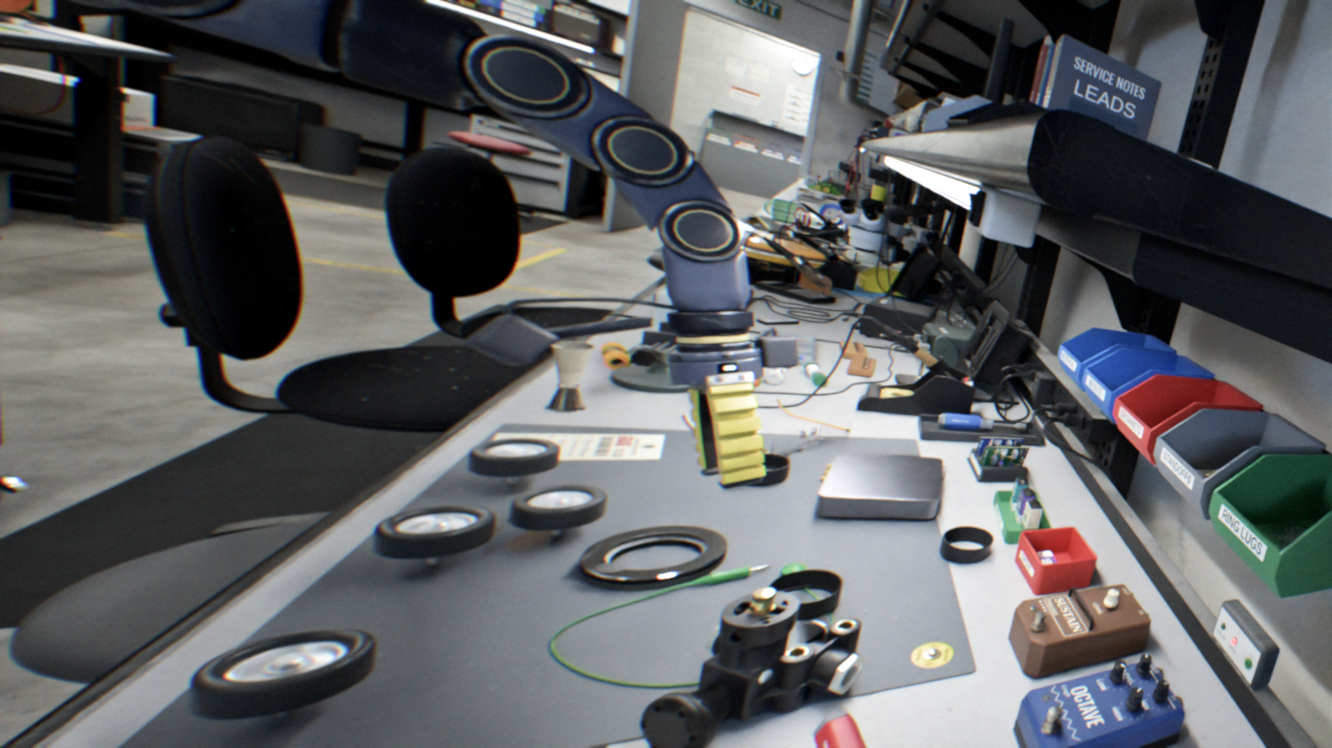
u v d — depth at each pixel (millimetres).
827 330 1466
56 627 635
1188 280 230
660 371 944
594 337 1046
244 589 450
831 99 5901
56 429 1426
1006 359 1290
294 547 496
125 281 2103
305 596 456
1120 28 1742
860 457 842
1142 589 792
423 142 4578
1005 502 901
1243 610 672
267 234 1089
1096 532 901
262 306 1071
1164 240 219
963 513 844
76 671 618
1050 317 1868
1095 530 906
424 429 1192
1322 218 237
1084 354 900
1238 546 477
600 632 499
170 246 968
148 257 2304
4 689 935
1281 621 838
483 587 508
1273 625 850
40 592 1078
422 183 1480
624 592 545
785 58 9392
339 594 466
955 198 419
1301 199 942
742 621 443
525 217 4236
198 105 3708
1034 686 581
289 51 294
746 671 449
